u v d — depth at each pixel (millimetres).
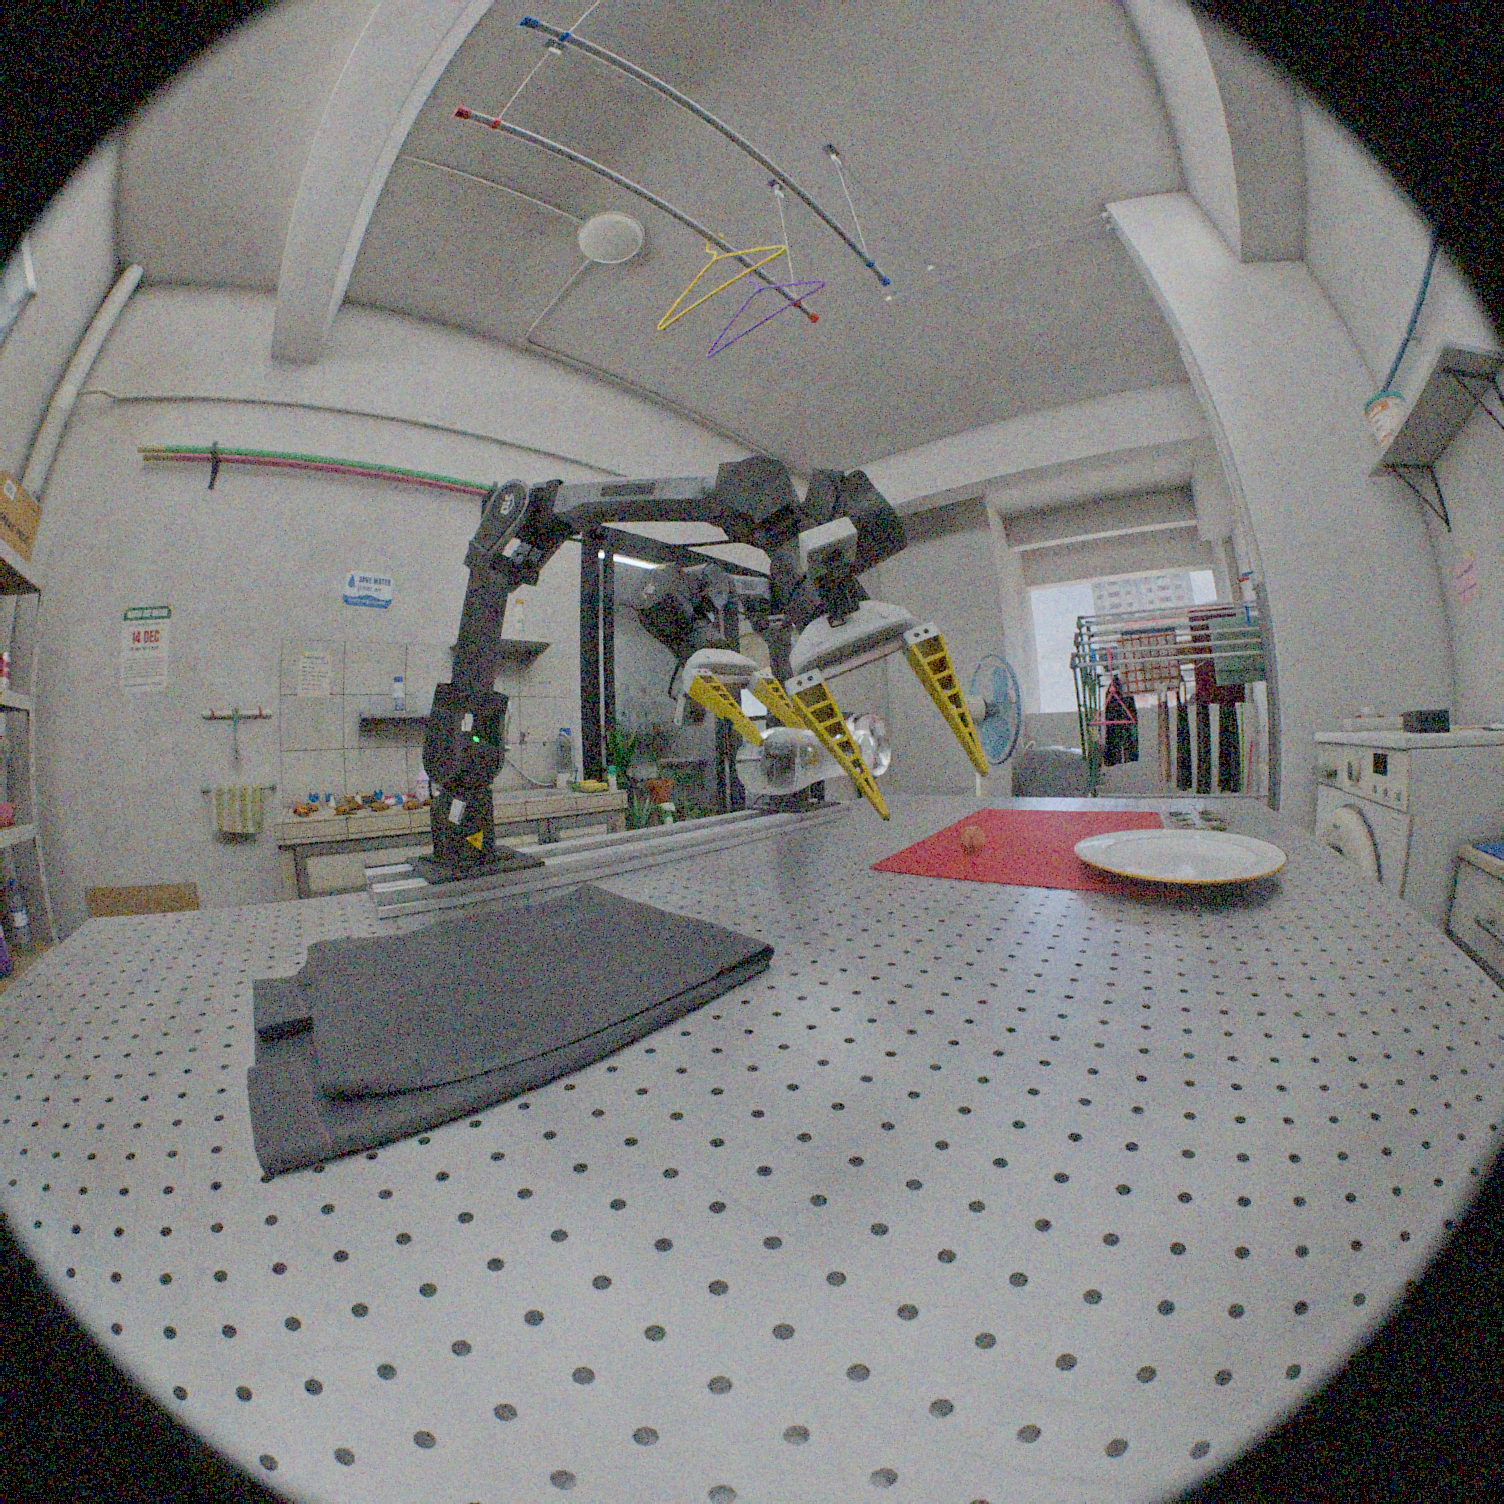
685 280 1657
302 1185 100
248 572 1229
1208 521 2593
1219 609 1684
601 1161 156
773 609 887
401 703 1591
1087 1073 173
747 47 527
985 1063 202
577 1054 224
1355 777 529
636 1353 71
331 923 387
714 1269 105
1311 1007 137
